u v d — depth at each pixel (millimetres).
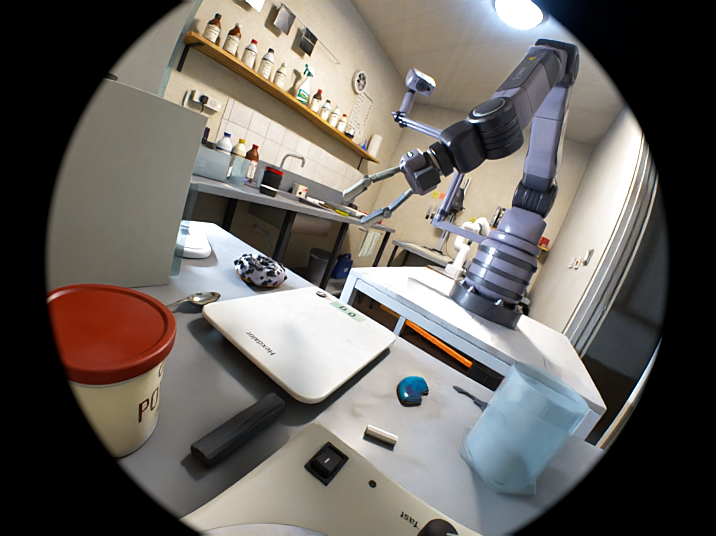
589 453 290
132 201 255
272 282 429
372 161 2884
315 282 2457
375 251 3588
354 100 2384
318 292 442
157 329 146
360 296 3002
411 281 773
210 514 89
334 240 3125
